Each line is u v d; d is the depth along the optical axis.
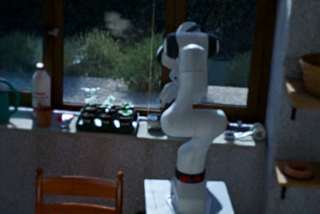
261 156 3.273
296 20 2.809
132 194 3.385
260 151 3.265
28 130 3.277
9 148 3.345
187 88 2.657
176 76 3.258
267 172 3.192
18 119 3.380
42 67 3.333
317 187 2.794
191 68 2.660
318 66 2.798
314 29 2.815
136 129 3.341
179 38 2.757
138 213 3.364
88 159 3.337
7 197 3.437
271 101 3.239
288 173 2.851
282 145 2.996
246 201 3.357
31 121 3.364
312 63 2.778
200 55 2.676
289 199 3.081
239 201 3.359
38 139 3.317
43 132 3.276
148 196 2.814
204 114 2.657
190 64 2.663
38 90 3.346
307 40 2.833
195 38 2.759
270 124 3.205
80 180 2.891
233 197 3.355
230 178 3.321
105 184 2.890
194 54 2.670
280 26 3.078
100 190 2.902
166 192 2.857
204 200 2.689
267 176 3.179
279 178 2.832
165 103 3.362
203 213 2.684
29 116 3.426
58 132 3.270
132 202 3.400
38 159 3.353
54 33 3.349
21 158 3.358
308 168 2.890
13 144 3.336
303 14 2.799
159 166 3.326
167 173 3.334
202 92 2.664
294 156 3.010
